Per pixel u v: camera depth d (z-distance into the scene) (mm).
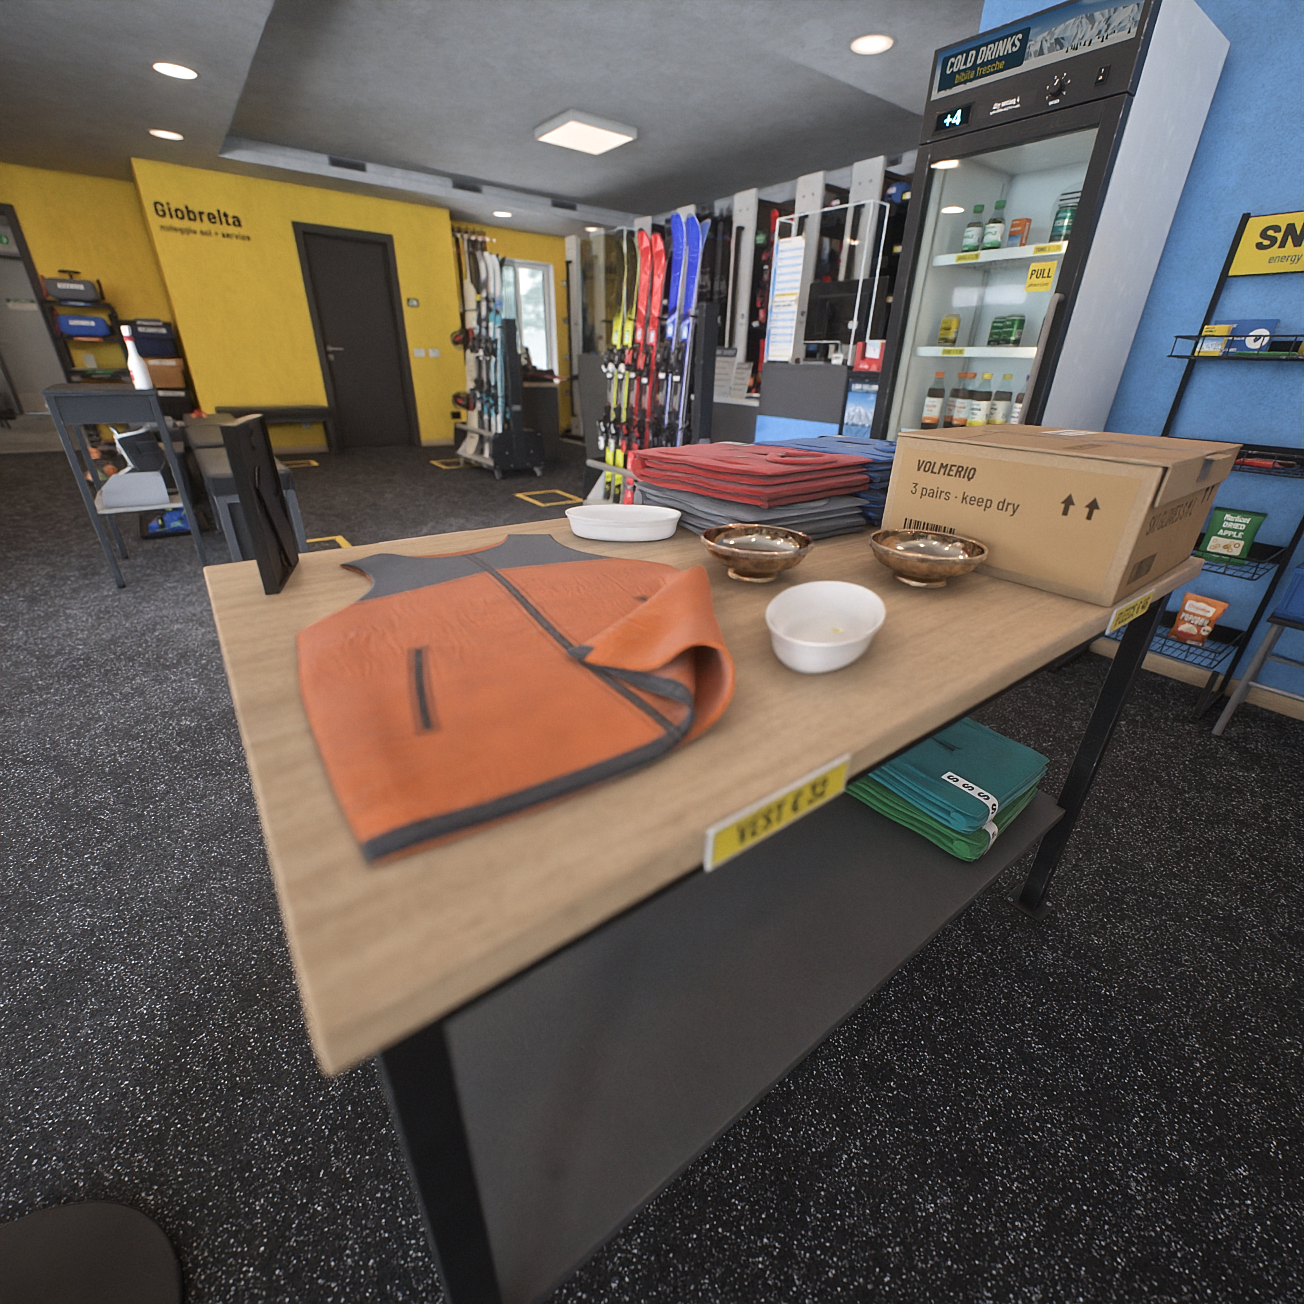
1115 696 1064
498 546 888
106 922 1199
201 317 5785
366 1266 759
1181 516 817
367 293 6593
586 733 453
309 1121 900
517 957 312
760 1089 709
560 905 320
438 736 444
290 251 6003
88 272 5987
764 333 5756
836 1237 798
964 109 1851
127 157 5170
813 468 928
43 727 1797
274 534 739
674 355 3282
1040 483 770
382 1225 796
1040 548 789
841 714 502
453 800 380
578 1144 655
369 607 663
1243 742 1910
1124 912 1293
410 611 657
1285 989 1141
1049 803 1195
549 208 6746
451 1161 373
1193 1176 870
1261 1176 872
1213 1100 962
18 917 1204
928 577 773
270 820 370
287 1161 855
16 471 5273
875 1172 863
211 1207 807
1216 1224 821
